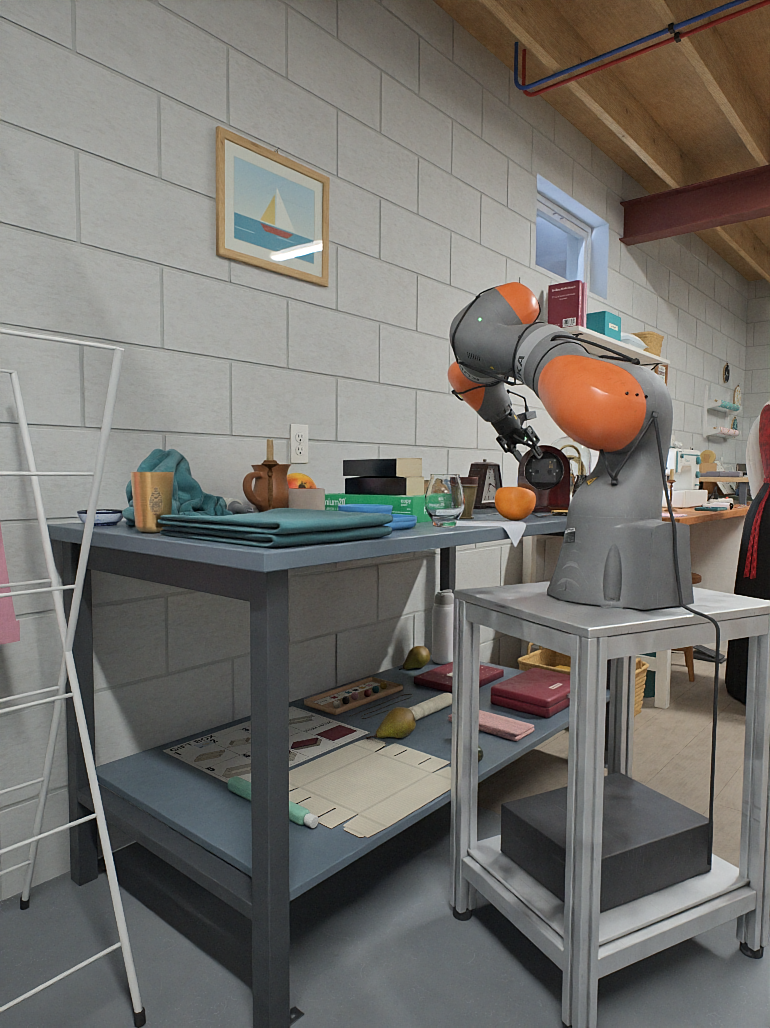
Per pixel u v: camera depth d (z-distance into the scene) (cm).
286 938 109.6
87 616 148.3
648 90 296.3
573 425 122.1
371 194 222.0
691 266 470.1
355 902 145.1
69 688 148.4
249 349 187.3
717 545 353.5
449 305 257.2
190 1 168.4
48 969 125.1
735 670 274.3
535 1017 114.8
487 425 281.5
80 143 149.7
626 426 120.0
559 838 124.4
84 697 148.6
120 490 160.8
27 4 140.2
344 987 121.2
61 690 125.8
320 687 214.8
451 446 262.7
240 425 186.3
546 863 125.4
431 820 179.5
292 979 123.0
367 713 190.8
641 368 124.1
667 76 285.8
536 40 234.5
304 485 187.3
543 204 330.2
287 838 108.7
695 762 216.7
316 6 199.7
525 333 141.0
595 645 104.5
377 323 227.3
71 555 145.0
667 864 125.9
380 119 223.6
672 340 448.1
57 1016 114.3
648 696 279.1
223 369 181.2
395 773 152.8
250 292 186.6
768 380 582.1
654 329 422.1
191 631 177.6
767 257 503.2
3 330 94.2
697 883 127.8
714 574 355.2
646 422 121.6
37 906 143.1
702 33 243.0
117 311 158.1
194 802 139.2
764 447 270.5
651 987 121.6
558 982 122.7
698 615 114.8
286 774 107.9
